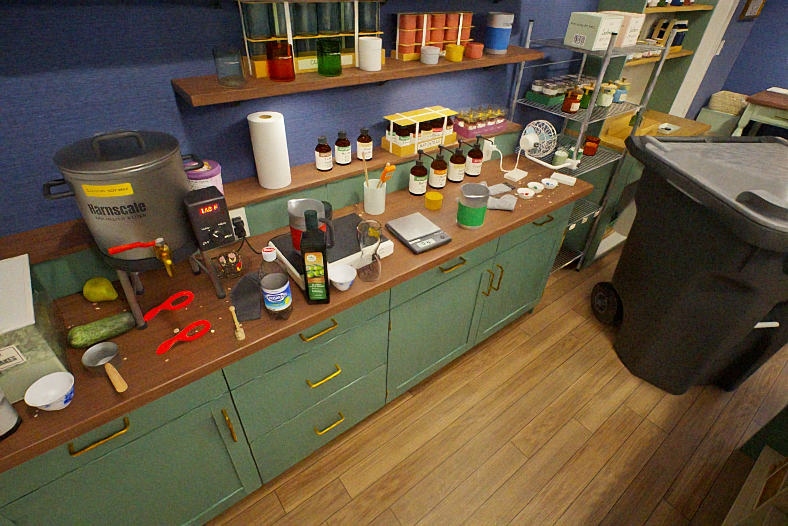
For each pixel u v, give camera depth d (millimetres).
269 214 1403
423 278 1469
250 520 1495
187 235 968
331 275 1197
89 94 1057
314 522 1500
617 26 1774
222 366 1001
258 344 1040
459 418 1869
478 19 1737
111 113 1106
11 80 955
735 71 4062
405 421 1844
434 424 1839
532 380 2060
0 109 968
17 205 1080
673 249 1766
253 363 1143
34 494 916
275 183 1372
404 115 1679
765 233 1335
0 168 1021
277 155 1320
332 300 1166
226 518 1496
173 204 906
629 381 2084
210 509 1369
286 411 1357
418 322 1623
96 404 870
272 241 1289
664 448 1798
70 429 829
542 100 2059
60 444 832
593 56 2307
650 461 1747
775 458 1662
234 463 1323
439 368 1959
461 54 1530
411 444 1758
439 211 1610
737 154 1672
